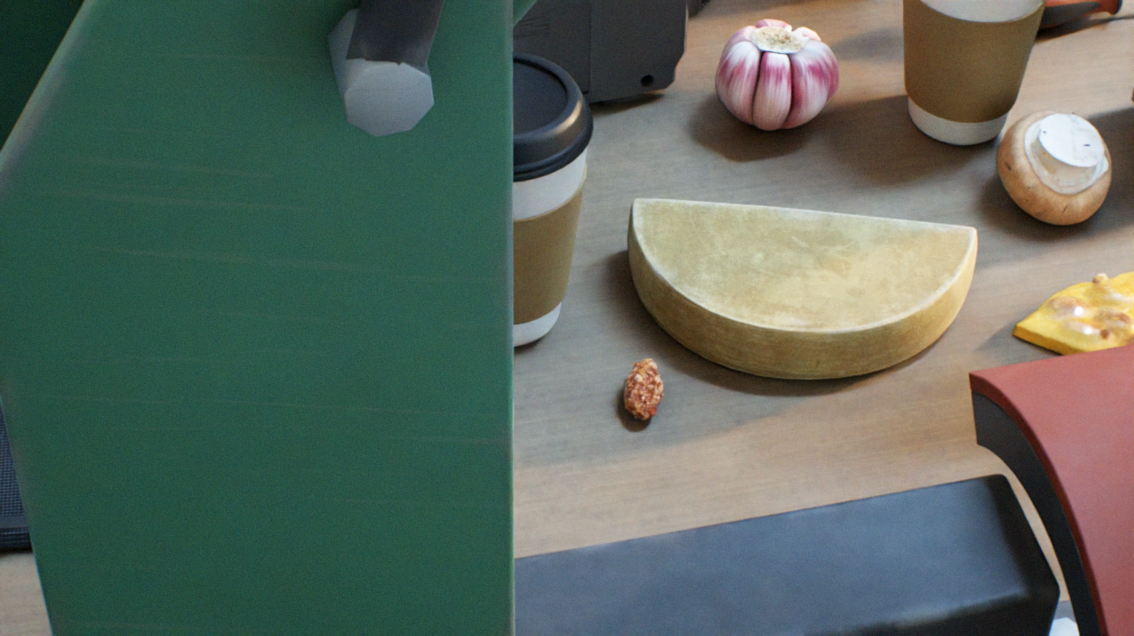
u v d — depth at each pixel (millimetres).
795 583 582
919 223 923
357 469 469
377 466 470
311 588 490
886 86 1039
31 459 447
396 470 472
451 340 452
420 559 491
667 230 922
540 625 571
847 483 861
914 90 998
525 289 883
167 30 389
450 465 474
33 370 432
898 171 995
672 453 872
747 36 1000
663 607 576
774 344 886
